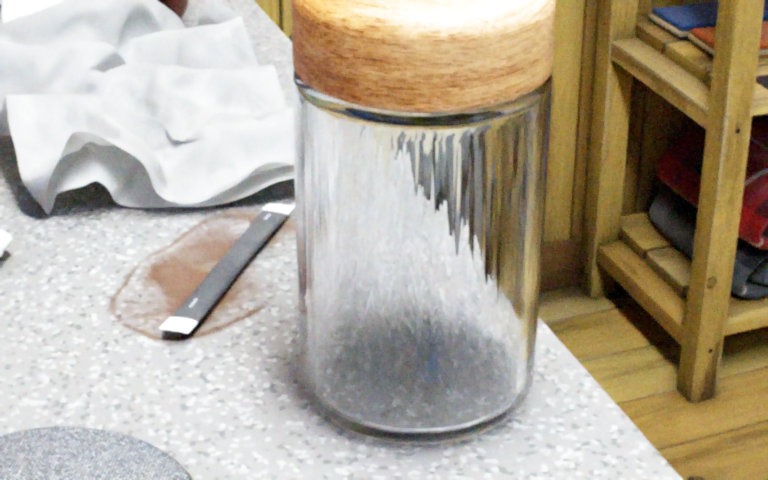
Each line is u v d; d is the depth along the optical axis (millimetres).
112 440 488
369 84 436
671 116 2339
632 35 2178
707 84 2025
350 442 501
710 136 1949
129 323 567
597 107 2245
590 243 2346
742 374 2183
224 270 588
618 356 2229
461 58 430
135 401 521
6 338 556
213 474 484
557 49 2207
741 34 1854
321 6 439
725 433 2051
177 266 605
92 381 531
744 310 2113
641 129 2329
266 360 545
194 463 489
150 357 546
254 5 887
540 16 443
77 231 632
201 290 574
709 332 2066
